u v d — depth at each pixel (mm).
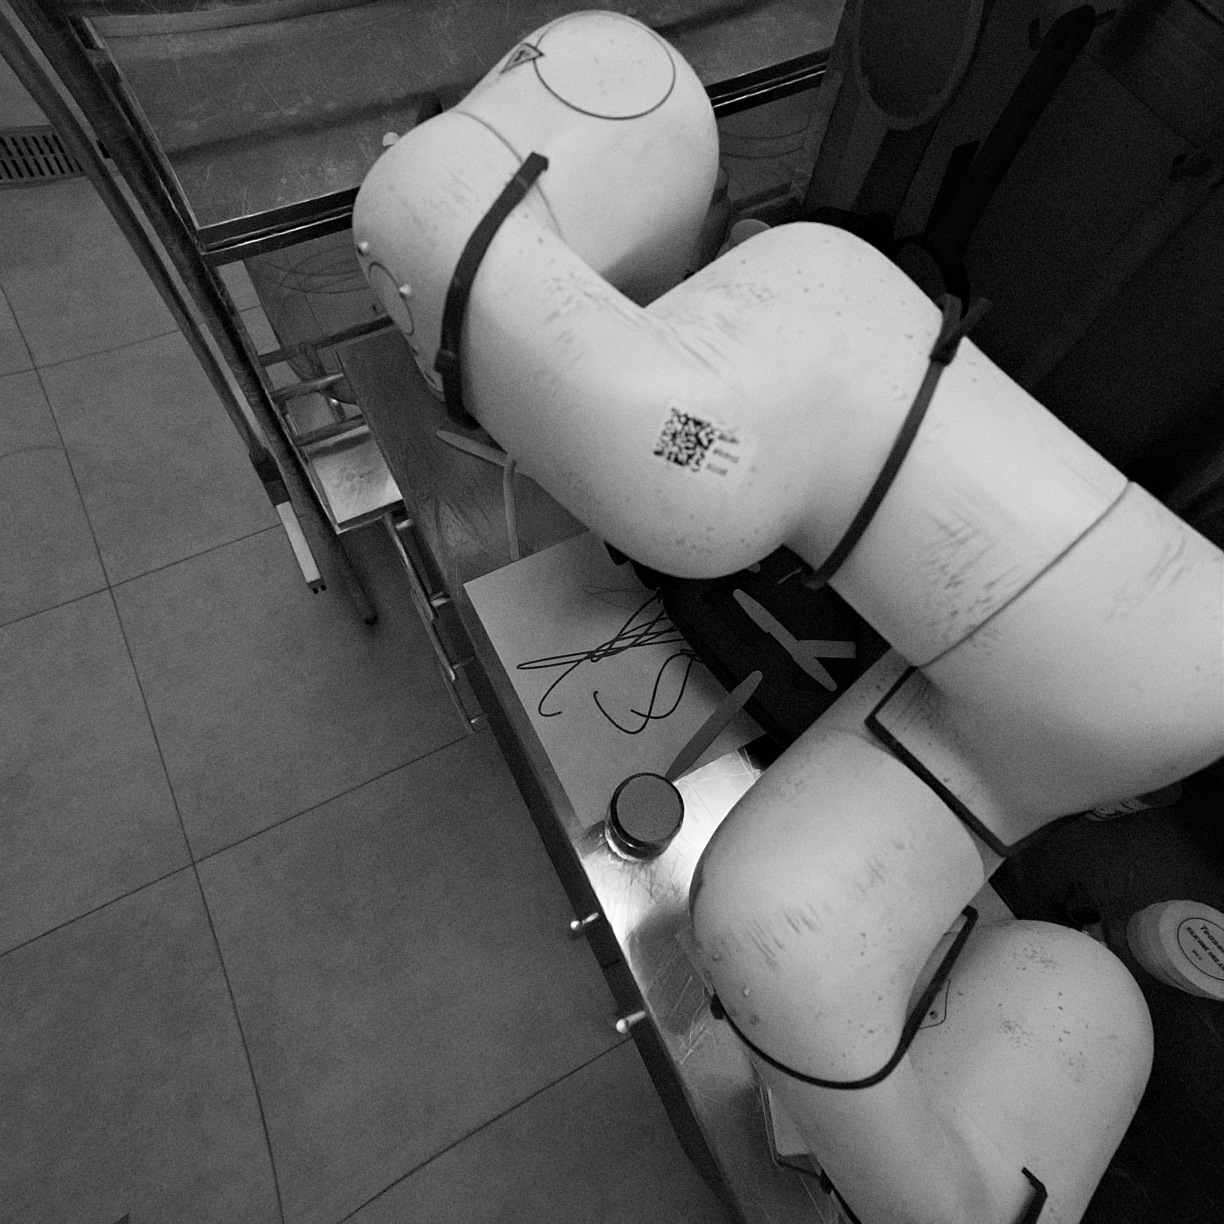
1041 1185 355
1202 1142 643
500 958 1437
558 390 223
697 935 289
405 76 1046
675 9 1134
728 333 219
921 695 290
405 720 1603
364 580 1722
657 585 730
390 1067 1360
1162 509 224
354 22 1079
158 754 1550
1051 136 717
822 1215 602
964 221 756
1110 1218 619
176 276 2031
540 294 221
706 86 1044
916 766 275
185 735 1567
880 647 702
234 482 1802
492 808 1542
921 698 290
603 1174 1317
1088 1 666
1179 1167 635
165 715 1580
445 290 234
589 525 254
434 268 234
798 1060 274
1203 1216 627
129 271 2027
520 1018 1400
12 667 1604
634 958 663
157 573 1701
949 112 795
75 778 1524
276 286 2038
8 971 1397
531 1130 1335
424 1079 1356
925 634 234
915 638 239
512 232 227
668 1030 643
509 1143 1327
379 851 1499
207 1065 1350
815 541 246
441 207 231
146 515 1756
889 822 267
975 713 241
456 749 1585
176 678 1612
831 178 972
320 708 1603
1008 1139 363
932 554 223
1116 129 674
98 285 2003
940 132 812
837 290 230
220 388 1273
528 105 244
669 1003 651
